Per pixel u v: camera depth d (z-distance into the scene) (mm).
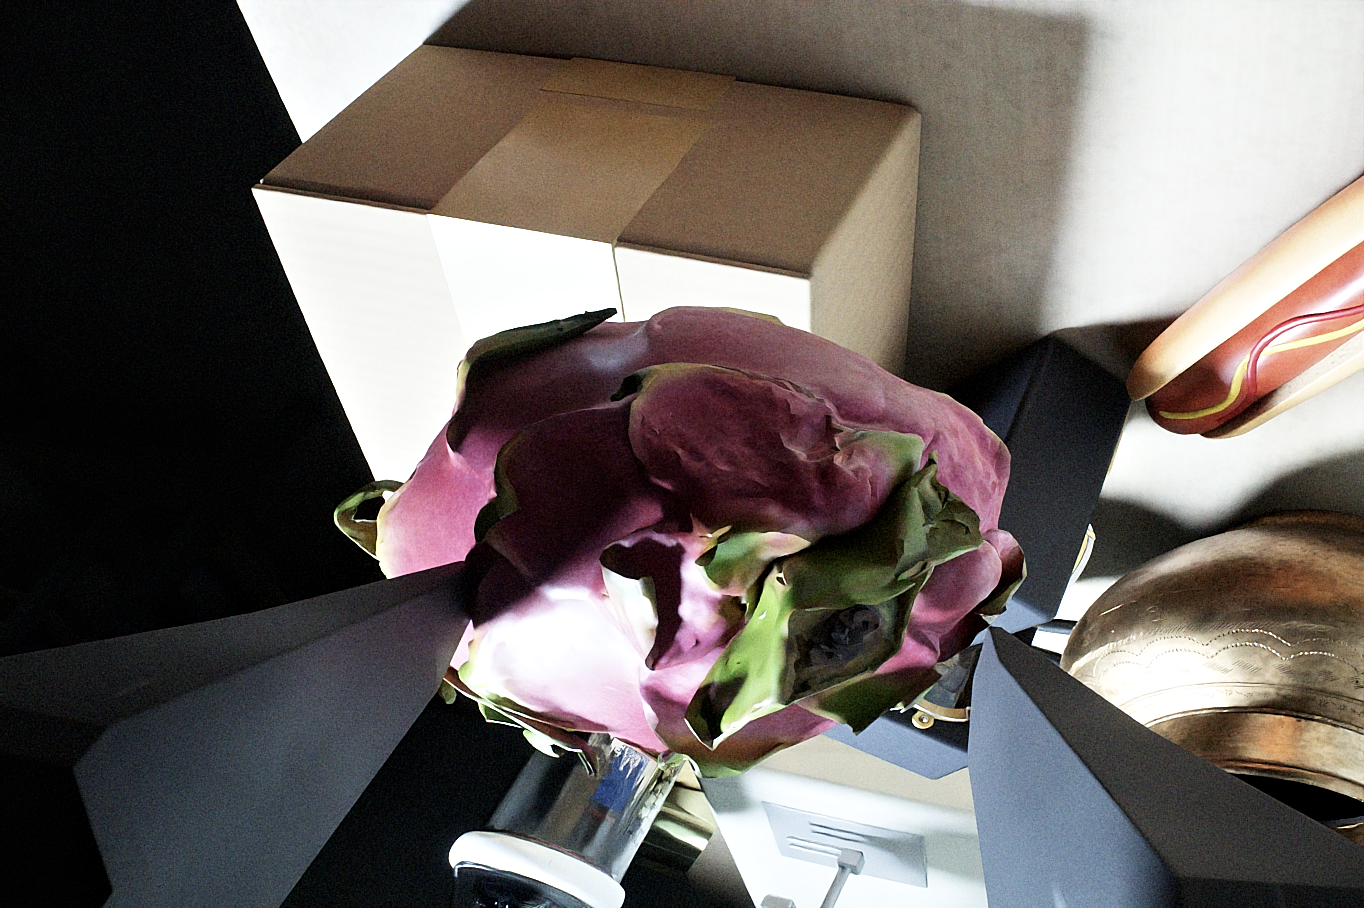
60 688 111
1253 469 446
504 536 164
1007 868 140
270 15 424
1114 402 424
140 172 1838
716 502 146
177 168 1802
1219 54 324
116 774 106
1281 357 361
